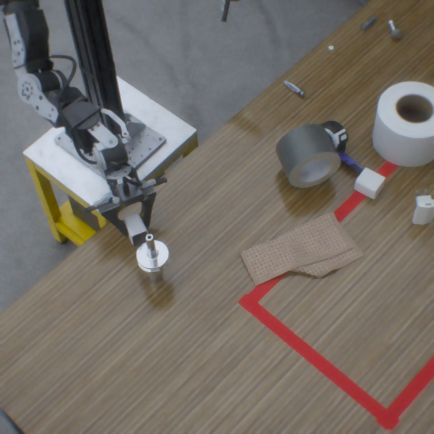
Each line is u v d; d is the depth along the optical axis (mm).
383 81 1994
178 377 1614
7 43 3209
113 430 1562
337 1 3279
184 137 2349
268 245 1746
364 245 1758
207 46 3172
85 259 1759
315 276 1722
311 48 3151
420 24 2089
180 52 3159
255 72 3096
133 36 3210
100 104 2147
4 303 2619
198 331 1664
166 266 1744
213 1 3298
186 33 3211
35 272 2674
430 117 1837
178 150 2343
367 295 1696
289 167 1770
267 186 1844
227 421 1565
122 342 1656
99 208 1708
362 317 1670
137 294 1712
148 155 2309
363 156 1879
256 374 1613
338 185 1840
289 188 1839
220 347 1645
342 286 1708
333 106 1958
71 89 1699
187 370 1621
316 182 1833
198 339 1655
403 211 1799
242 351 1639
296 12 3253
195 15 3260
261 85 3062
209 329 1666
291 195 1829
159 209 1820
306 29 3204
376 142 1868
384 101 1826
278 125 1933
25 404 1594
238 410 1576
